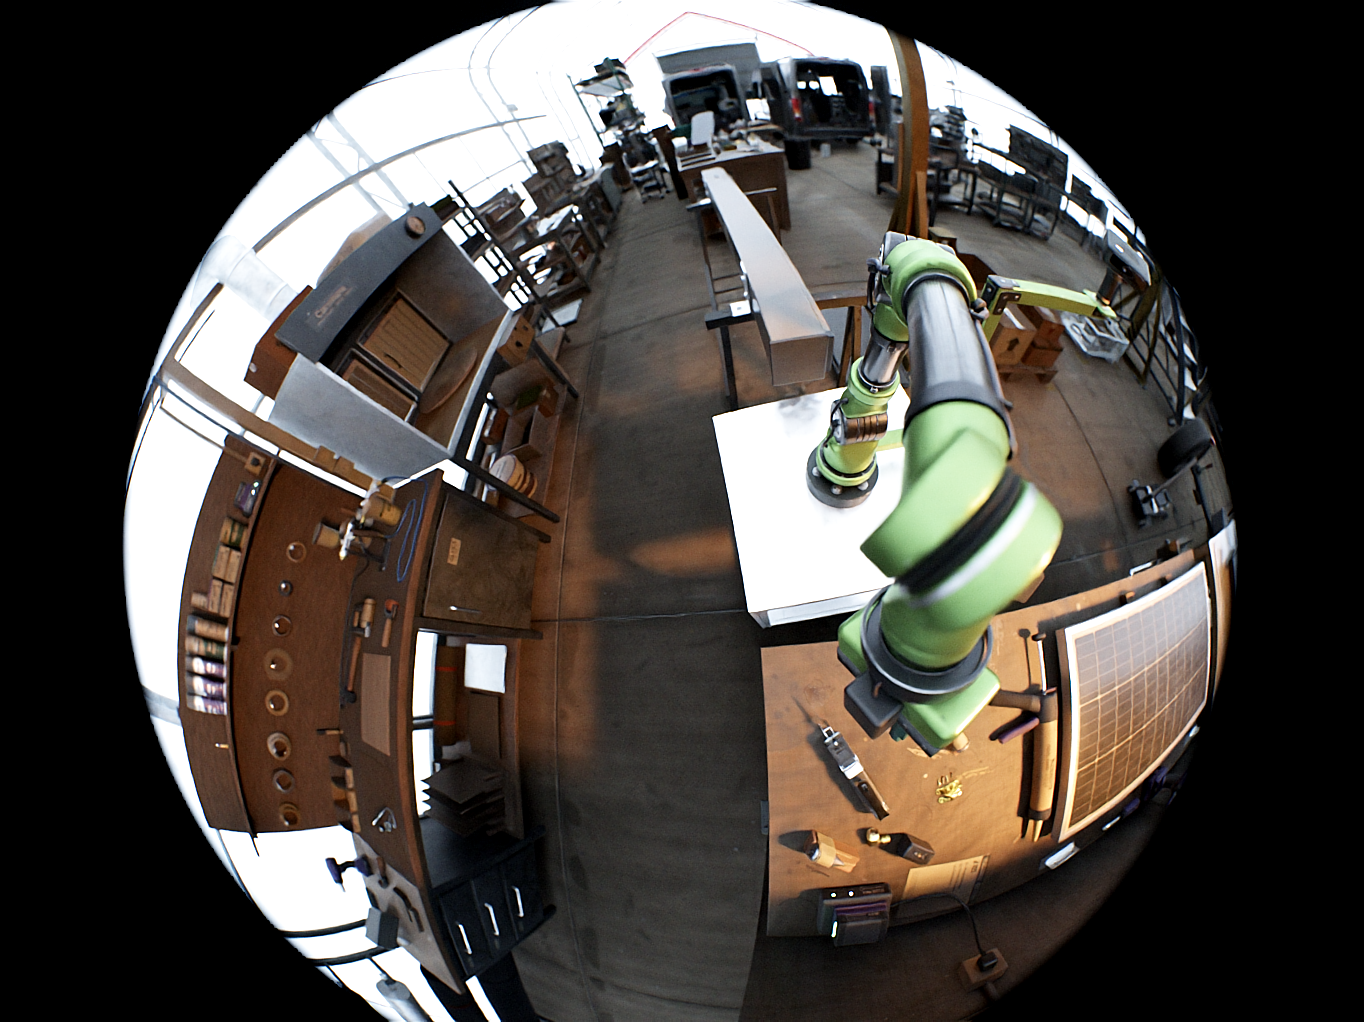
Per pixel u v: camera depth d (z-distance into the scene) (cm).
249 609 64.0
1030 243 161.9
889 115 215.4
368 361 111.4
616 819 132.6
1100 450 104.3
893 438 59.4
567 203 279.5
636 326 251.7
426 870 68.4
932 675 11.7
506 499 200.1
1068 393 120.6
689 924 102.3
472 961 55.0
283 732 65.3
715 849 115.9
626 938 104.4
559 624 177.4
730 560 160.0
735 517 73.9
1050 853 24.0
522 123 235.6
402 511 117.8
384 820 71.5
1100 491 100.5
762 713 132.7
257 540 71.0
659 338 234.9
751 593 67.4
